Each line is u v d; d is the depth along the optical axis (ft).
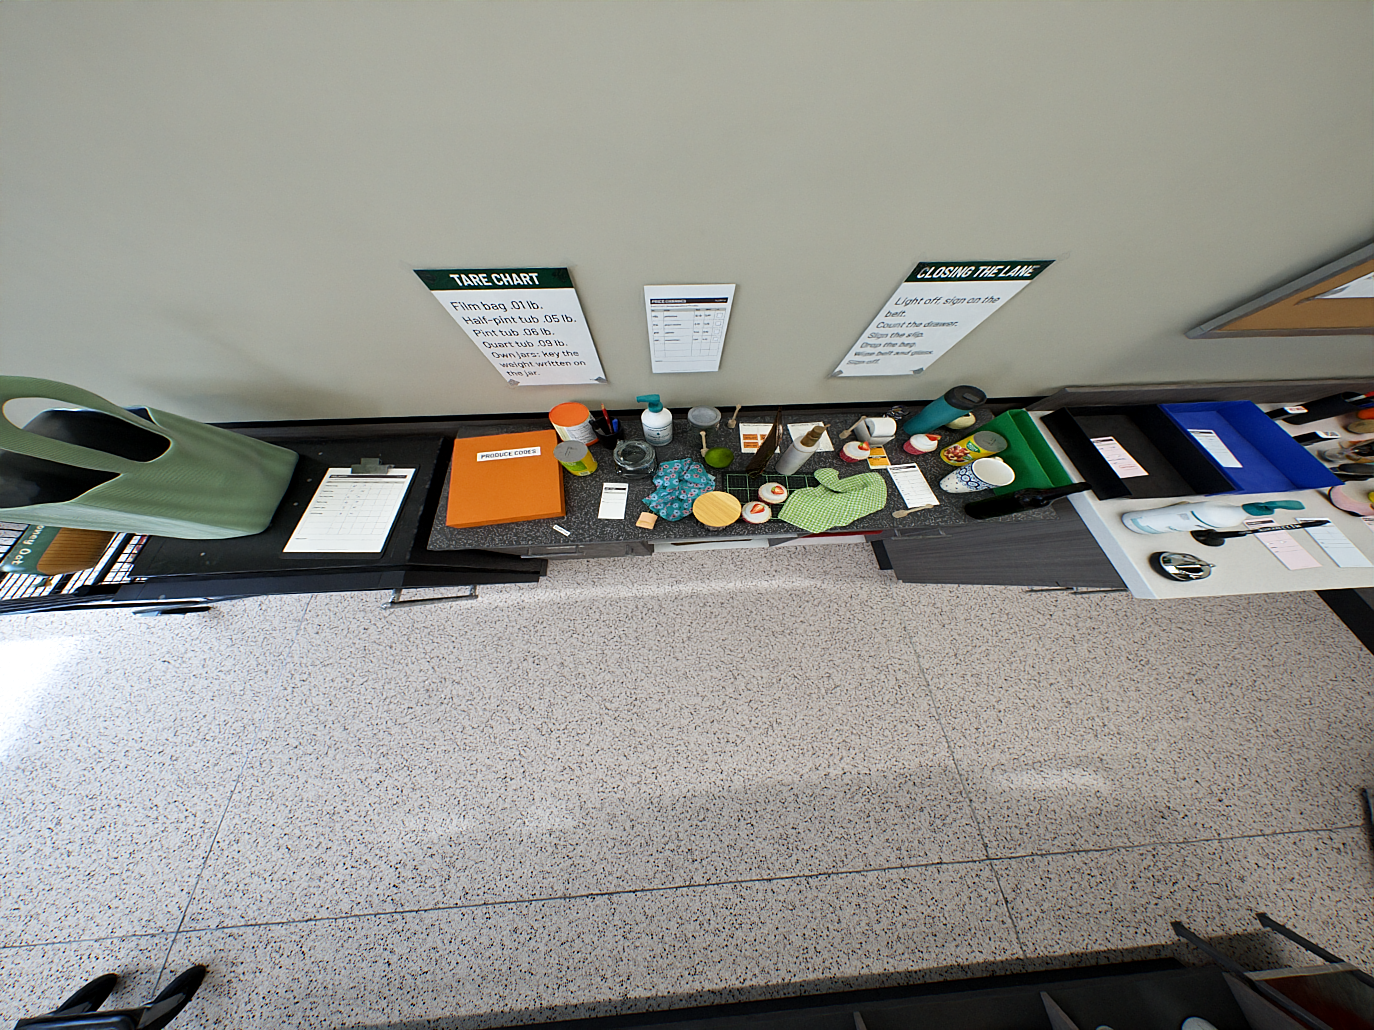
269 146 1.033
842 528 2.465
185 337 1.758
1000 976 3.323
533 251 1.401
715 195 1.229
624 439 2.429
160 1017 2.966
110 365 1.933
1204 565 2.153
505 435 2.620
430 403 2.499
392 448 2.787
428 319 1.724
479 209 1.235
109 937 3.350
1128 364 2.466
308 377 2.130
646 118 1.014
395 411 2.584
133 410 1.955
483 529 2.415
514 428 2.824
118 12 0.786
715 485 2.609
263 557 2.359
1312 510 2.528
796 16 0.842
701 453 2.713
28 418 2.421
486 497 2.376
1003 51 0.918
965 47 0.907
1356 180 1.292
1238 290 1.813
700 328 1.863
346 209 1.212
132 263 1.364
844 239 1.419
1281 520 2.486
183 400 2.303
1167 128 1.103
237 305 1.583
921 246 1.468
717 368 2.231
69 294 1.484
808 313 1.816
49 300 1.508
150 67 0.869
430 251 1.378
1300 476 2.584
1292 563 2.328
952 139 1.103
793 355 2.163
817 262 1.518
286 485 2.558
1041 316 1.930
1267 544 2.388
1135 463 2.678
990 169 1.193
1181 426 2.645
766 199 1.251
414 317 1.706
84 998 3.050
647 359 2.127
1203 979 3.106
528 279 1.509
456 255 1.400
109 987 3.168
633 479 2.621
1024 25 0.875
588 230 1.328
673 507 2.493
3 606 2.461
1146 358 2.402
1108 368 2.505
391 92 0.934
